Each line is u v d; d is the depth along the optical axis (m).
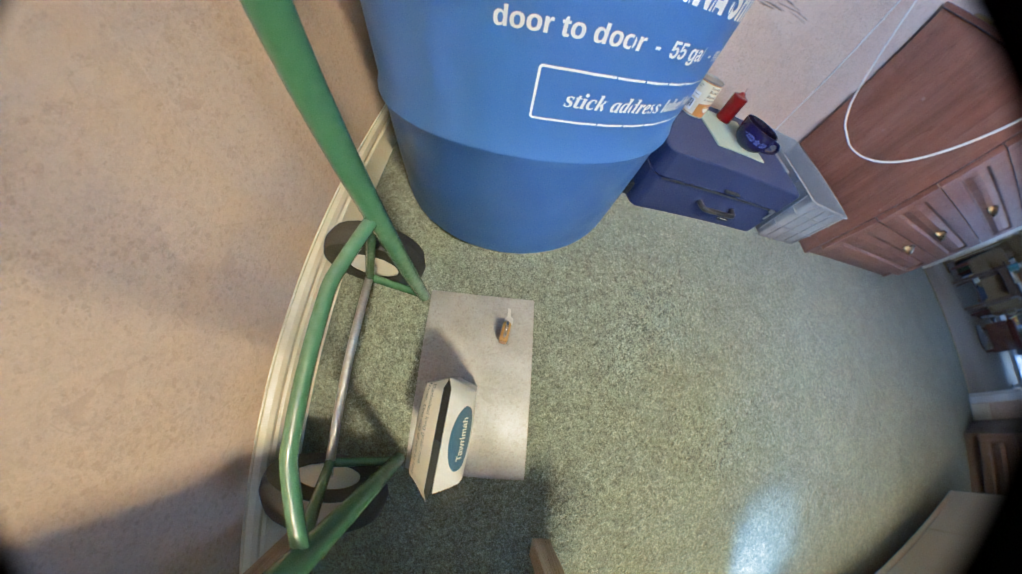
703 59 0.184
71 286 0.086
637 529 0.344
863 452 0.352
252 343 0.296
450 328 0.492
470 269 0.552
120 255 0.125
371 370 0.454
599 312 0.526
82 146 0.081
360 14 0.394
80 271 0.092
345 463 0.311
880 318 0.560
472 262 0.560
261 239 0.304
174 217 0.174
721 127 0.548
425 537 0.335
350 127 0.483
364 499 0.219
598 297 0.541
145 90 0.115
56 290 0.075
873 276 0.658
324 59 0.344
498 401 0.440
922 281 0.712
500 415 0.430
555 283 0.549
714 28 0.148
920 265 0.472
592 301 0.536
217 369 0.235
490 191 0.367
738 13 0.138
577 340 0.499
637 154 0.303
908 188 0.292
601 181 0.347
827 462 0.359
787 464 0.373
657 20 0.141
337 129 0.142
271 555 0.183
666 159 0.500
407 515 0.350
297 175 0.358
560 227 0.453
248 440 0.272
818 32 0.332
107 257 0.114
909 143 0.269
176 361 0.181
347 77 0.424
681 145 0.482
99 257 0.107
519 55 0.185
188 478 0.170
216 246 0.231
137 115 0.116
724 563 0.293
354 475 0.317
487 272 0.552
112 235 0.116
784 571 0.257
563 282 0.551
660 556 0.316
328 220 0.459
